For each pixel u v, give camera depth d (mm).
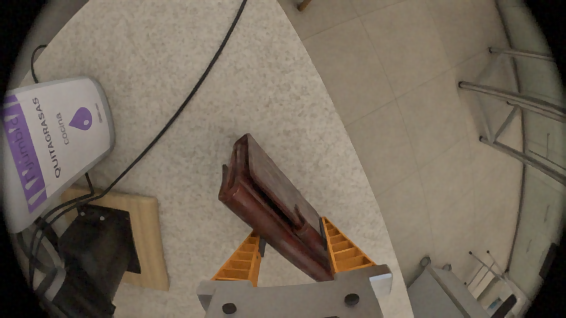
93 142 180
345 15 1039
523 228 1728
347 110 1194
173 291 304
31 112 100
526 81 1158
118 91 213
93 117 182
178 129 236
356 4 1024
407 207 1449
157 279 278
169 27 202
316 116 252
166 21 199
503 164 1519
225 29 212
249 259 158
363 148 1271
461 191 1501
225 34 214
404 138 1289
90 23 180
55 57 181
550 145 1116
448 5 1060
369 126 1236
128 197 241
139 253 262
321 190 280
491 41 1164
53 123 124
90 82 187
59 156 128
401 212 1454
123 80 210
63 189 138
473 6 1070
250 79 232
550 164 1164
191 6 199
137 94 218
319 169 272
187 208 265
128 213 241
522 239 1768
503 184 1596
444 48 1148
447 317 1172
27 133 94
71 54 186
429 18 1081
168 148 241
